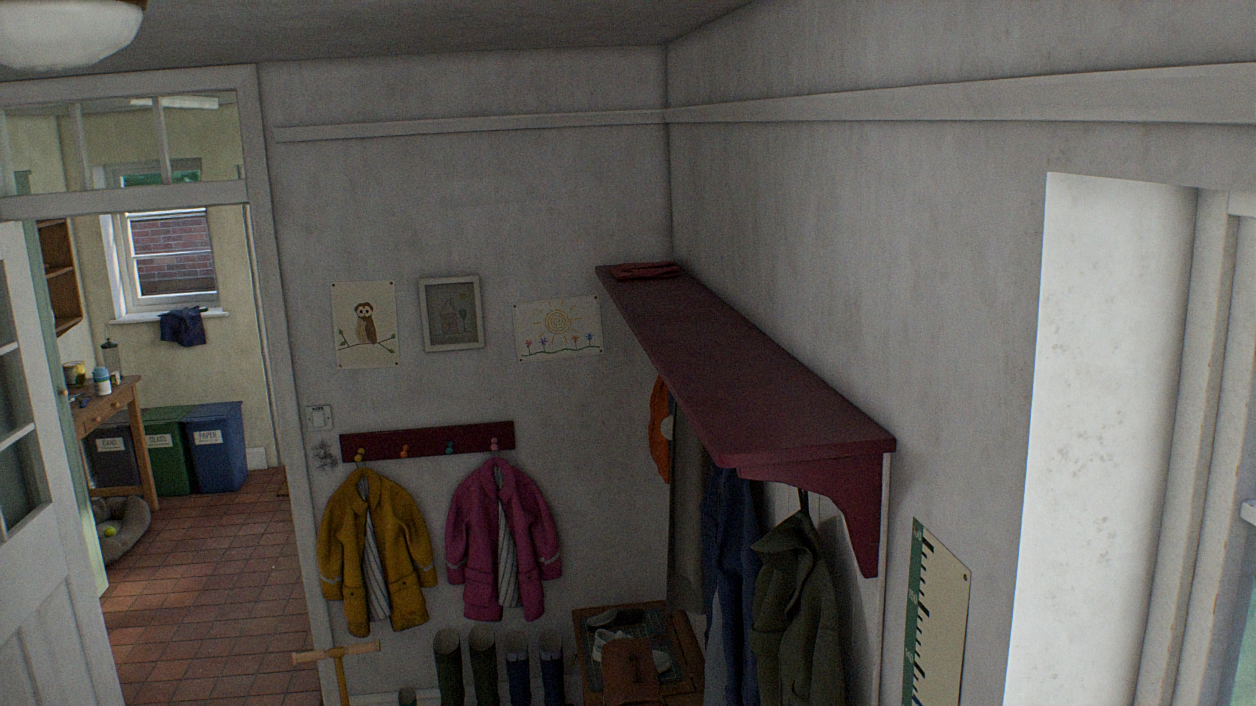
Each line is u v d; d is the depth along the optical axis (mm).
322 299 2921
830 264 1533
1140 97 711
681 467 2472
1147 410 968
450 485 3133
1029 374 946
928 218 1155
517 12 1885
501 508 3124
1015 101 899
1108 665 1047
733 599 2043
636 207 2993
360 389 3009
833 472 1321
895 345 1290
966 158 1044
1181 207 915
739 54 2004
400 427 3059
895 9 1197
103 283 5585
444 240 2931
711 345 1883
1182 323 948
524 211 2945
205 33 1892
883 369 1339
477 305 2971
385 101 2802
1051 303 919
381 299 2947
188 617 4128
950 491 1147
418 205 2893
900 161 1225
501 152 2890
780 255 1817
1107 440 969
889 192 1270
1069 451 965
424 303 2945
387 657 3258
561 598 3296
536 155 2907
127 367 5731
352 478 3001
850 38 1362
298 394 2984
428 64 2794
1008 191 959
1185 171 691
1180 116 677
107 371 4806
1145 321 941
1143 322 941
